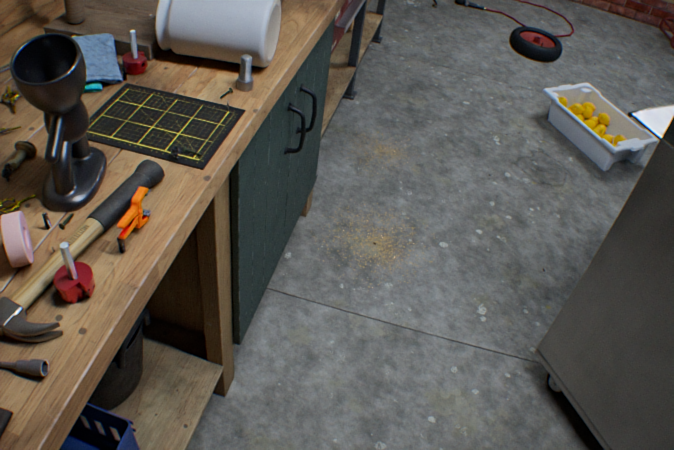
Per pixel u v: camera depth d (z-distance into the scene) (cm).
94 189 79.5
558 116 273.4
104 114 94.1
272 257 160.7
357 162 238.9
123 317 66.6
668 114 118.2
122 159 86.4
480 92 294.1
